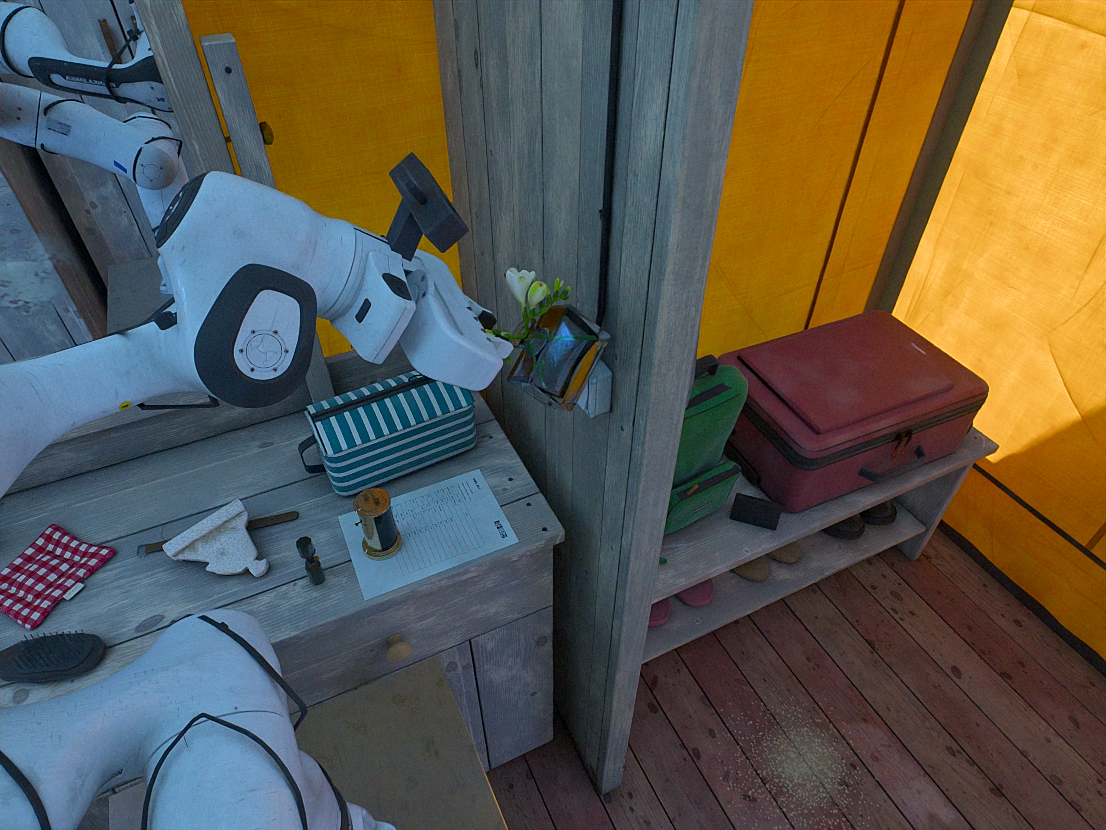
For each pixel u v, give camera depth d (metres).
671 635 1.714
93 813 1.013
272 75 1.042
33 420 0.525
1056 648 1.845
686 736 1.682
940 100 1.674
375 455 1.083
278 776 0.521
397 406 1.092
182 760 0.511
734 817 1.550
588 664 1.345
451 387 1.126
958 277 1.827
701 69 0.548
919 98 1.645
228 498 1.120
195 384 0.562
